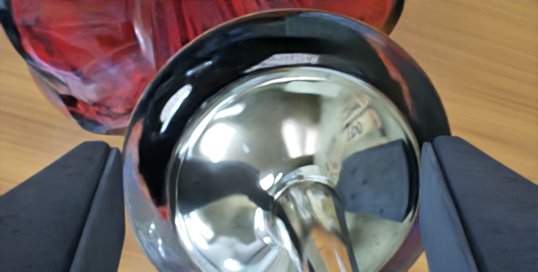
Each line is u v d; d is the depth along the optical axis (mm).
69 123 336
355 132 151
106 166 147
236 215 152
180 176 152
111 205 144
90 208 138
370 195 153
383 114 153
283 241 144
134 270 353
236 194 151
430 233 146
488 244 125
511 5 341
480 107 350
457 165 144
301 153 150
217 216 152
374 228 155
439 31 341
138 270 353
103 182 143
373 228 155
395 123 154
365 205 153
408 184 156
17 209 133
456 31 342
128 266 352
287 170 149
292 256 140
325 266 131
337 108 150
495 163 144
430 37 341
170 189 154
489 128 352
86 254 125
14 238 126
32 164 339
